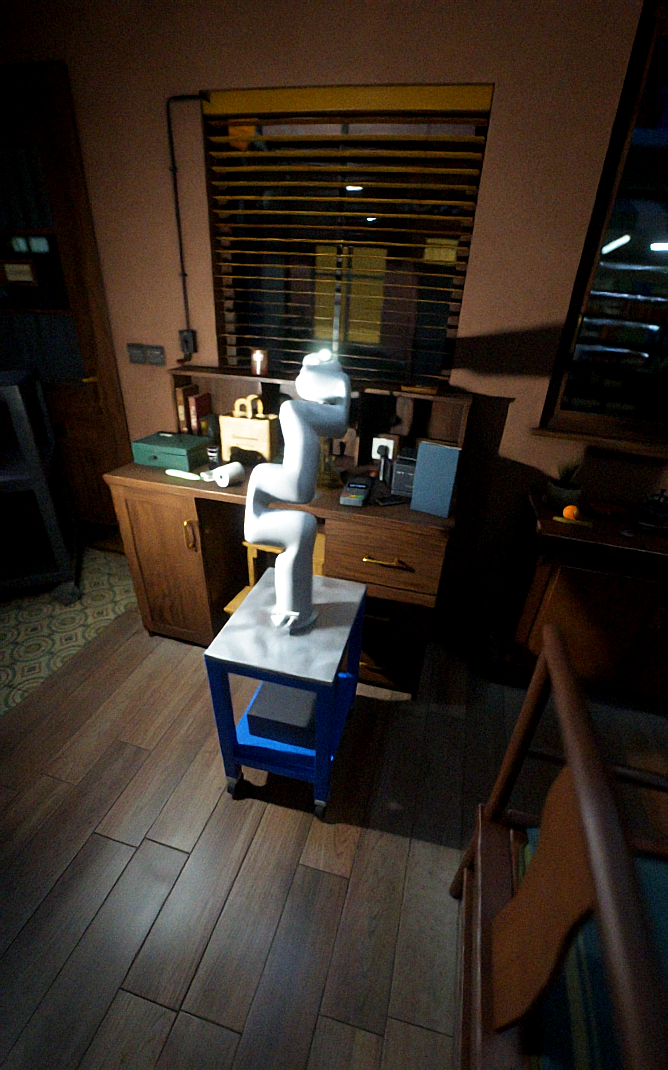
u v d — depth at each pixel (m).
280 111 1.347
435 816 1.298
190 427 1.860
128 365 1.907
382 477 1.602
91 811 1.227
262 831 1.224
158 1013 0.866
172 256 1.638
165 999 0.887
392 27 1.181
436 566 1.365
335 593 1.270
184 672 1.744
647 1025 0.270
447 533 1.293
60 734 1.441
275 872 1.131
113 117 1.448
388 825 1.265
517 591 1.698
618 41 1.090
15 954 0.926
